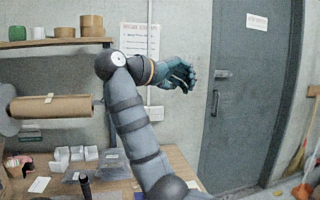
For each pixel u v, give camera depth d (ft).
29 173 2.200
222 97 3.856
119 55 0.900
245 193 4.854
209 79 3.251
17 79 2.443
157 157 0.866
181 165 2.717
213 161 4.329
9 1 2.078
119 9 2.564
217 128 4.051
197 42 3.013
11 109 1.883
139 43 2.780
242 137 4.354
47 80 2.583
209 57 3.144
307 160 4.933
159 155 0.884
